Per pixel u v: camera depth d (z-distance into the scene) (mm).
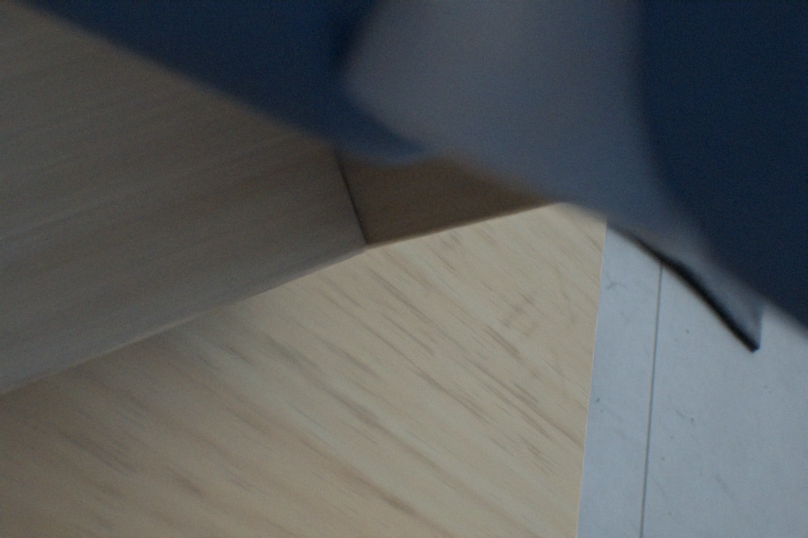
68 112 176
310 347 227
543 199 161
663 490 2096
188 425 207
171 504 202
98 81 178
